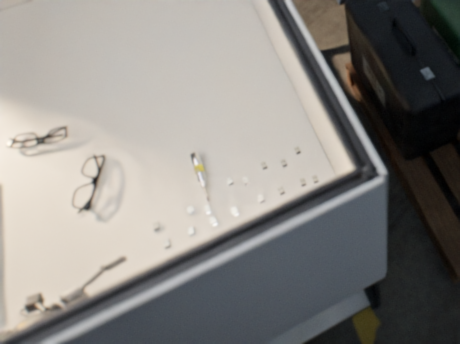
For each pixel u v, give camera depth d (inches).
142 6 52.85
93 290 35.47
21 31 50.97
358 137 17.29
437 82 53.96
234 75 46.99
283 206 15.82
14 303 35.04
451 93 53.29
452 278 60.75
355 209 17.32
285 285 21.72
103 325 14.21
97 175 40.16
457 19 61.65
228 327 23.04
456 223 60.67
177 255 14.94
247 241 15.18
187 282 14.78
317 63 19.33
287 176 40.56
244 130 43.29
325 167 40.99
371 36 58.25
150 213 38.87
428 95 52.94
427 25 59.24
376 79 60.96
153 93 45.89
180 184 40.31
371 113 70.61
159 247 37.24
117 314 14.03
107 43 49.75
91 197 39.04
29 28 51.21
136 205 39.29
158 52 48.90
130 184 40.40
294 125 43.51
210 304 18.12
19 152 42.39
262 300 21.91
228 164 41.33
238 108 44.70
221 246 15.12
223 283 16.73
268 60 48.02
